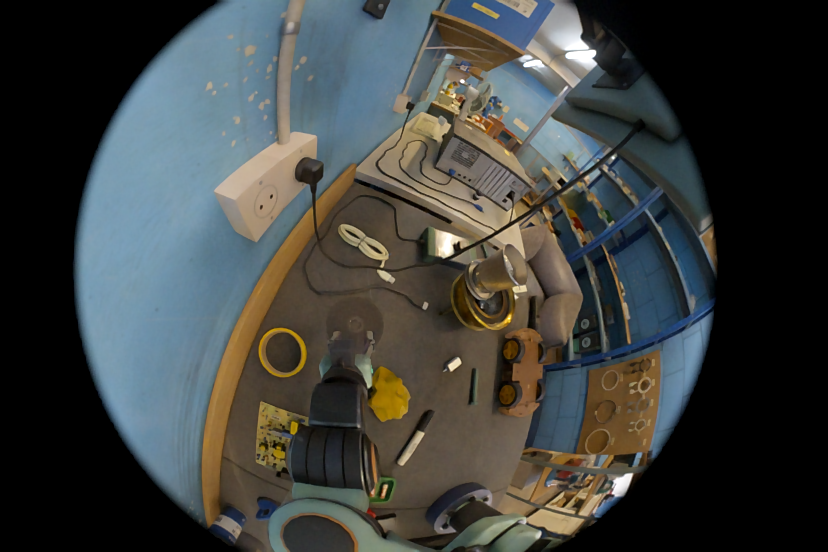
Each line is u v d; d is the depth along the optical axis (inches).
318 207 14.20
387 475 7.95
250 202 5.55
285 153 6.31
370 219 17.97
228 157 4.33
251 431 6.75
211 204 4.61
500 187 24.02
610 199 34.53
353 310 13.49
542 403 40.27
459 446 10.30
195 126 2.04
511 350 14.52
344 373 5.48
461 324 15.79
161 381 2.15
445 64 32.60
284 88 4.04
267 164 5.74
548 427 31.37
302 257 14.10
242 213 5.35
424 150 27.96
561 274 38.30
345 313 13.20
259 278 10.80
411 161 24.48
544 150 86.90
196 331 5.14
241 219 5.64
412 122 35.08
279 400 8.85
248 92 3.07
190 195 3.34
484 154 20.61
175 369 3.29
